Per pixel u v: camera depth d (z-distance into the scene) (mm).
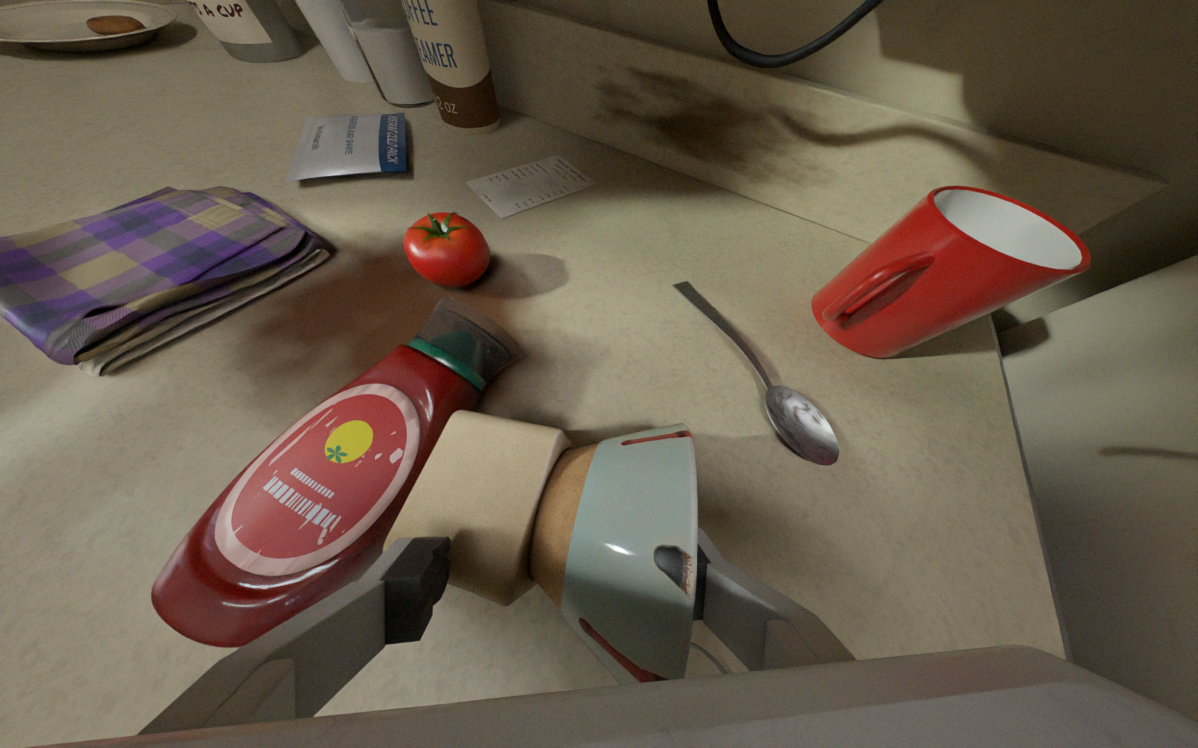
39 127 290
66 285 177
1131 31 168
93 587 121
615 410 181
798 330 227
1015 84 200
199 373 172
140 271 187
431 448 129
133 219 211
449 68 296
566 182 310
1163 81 174
